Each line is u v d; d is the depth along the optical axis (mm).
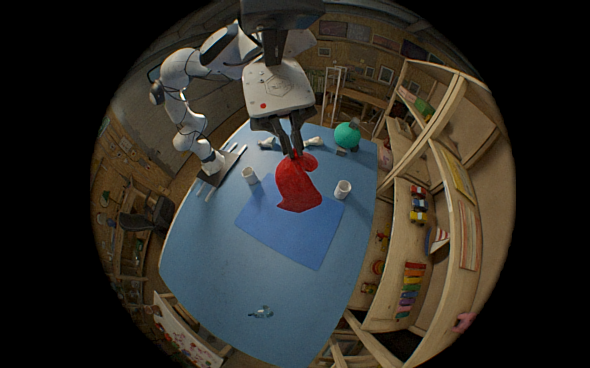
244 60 103
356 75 1691
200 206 643
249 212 628
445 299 74
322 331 345
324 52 1461
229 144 895
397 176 598
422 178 600
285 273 497
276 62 104
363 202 654
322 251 540
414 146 435
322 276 489
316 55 1588
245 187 702
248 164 783
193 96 1280
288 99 139
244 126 1009
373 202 653
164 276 380
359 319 608
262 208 639
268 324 363
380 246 736
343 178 726
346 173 743
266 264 514
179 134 384
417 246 416
